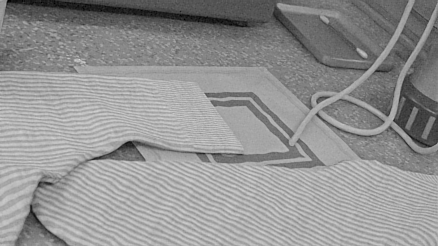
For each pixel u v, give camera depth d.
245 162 0.523
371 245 0.473
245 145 0.540
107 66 0.576
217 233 0.443
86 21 0.632
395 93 0.629
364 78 0.622
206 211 0.457
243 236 0.448
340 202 0.507
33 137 0.466
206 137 0.524
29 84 0.517
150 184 0.463
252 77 0.631
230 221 0.456
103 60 0.586
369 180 0.537
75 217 0.418
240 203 0.474
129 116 0.515
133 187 0.456
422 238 0.483
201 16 0.708
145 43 0.630
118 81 0.552
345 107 0.639
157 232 0.429
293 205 0.489
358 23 0.814
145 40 0.634
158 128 0.515
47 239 0.407
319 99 0.637
